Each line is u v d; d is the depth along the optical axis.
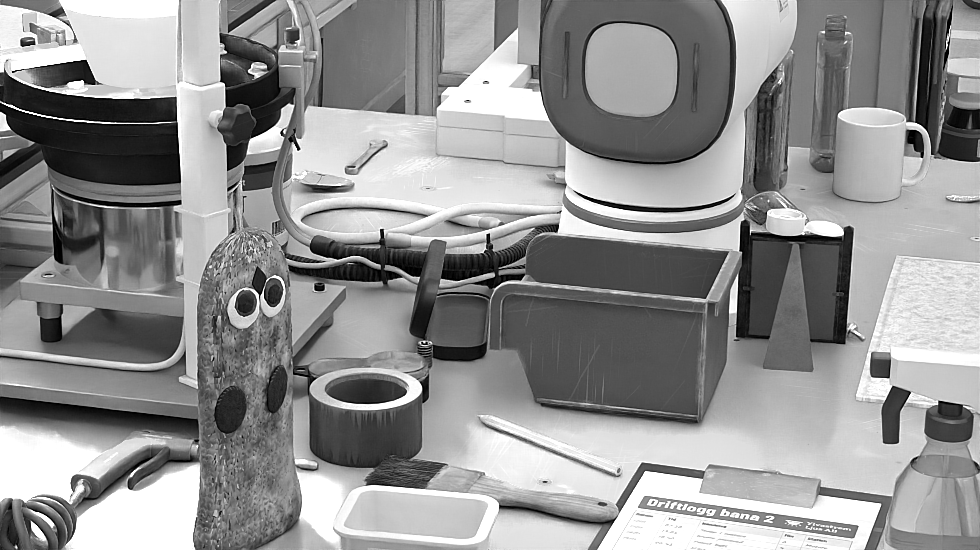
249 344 1.992
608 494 2.167
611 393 2.327
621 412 2.336
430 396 2.373
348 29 5.666
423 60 4.444
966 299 2.640
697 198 2.526
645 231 2.530
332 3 3.859
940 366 1.794
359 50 5.768
